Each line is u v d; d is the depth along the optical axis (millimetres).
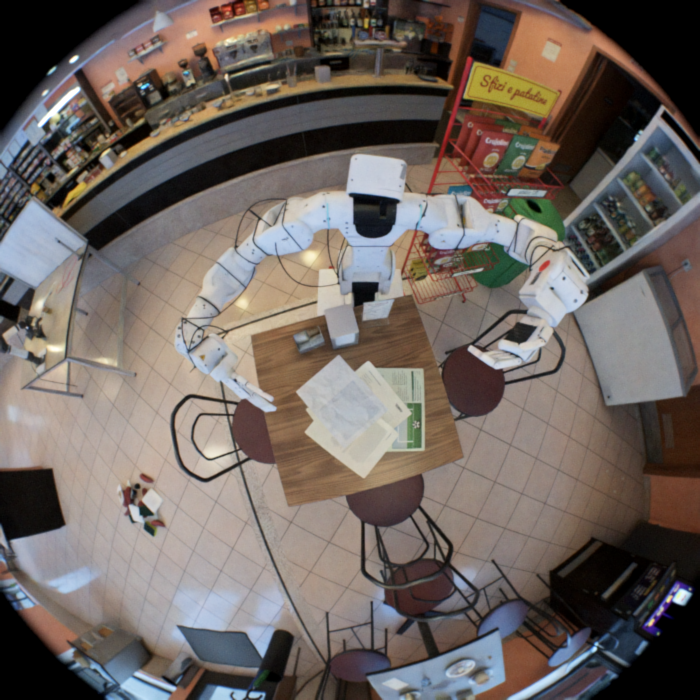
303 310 1743
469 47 1390
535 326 345
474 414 1116
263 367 895
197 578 1384
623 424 1470
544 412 1540
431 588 905
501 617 812
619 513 1258
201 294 622
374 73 1181
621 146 1258
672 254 769
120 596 1222
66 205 1022
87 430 1667
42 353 1019
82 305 2011
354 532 1393
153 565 1382
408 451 820
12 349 718
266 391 875
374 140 1789
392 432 821
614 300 1218
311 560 1344
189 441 1668
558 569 1173
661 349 868
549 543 1284
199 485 1588
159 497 1537
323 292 1357
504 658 811
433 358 894
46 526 1071
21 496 898
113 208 1394
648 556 670
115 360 1832
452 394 1138
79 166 1525
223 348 633
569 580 979
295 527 1403
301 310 1743
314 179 2075
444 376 1162
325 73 1095
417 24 1224
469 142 576
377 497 1034
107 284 2053
